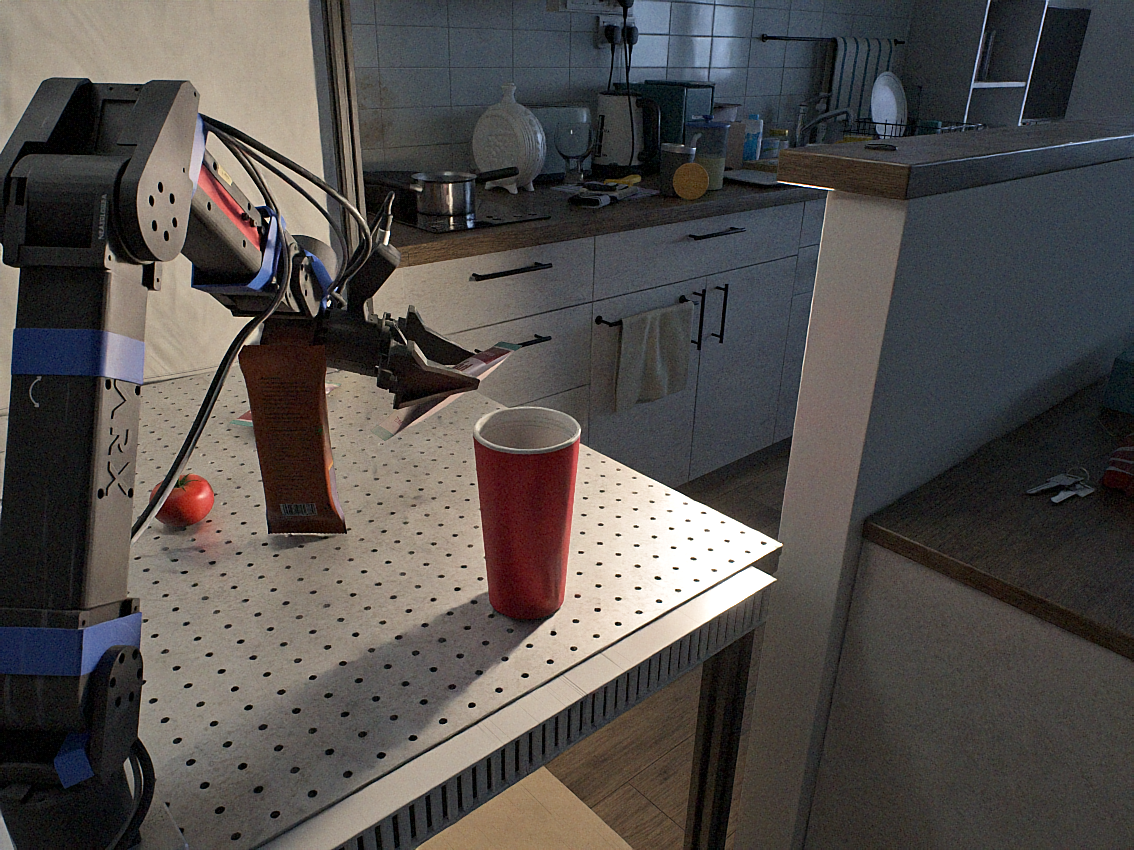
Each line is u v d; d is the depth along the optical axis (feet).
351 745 1.920
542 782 4.160
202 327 3.967
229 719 1.986
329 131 4.100
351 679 2.119
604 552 2.673
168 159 1.607
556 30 7.592
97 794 1.527
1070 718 2.498
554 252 5.943
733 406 8.057
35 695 1.453
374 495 2.979
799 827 3.425
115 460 1.562
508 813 3.988
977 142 2.895
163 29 3.479
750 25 9.231
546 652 2.228
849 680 3.088
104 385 1.519
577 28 7.734
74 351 1.502
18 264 1.502
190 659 2.175
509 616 2.348
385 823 1.769
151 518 2.161
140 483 3.040
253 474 3.105
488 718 2.019
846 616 3.036
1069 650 2.447
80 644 1.456
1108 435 3.504
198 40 3.570
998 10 12.010
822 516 2.876
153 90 1.637
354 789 1.810
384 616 2.354
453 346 2.870
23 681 1.455
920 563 2.719
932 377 2.856
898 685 2.931
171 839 1.632
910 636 2.842
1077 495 3.004
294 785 1.814
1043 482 3.106
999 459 3.276
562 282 6.086
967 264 2.749
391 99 6.767
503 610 2.350
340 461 3.215
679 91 7.579
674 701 5.770
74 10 3.266
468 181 5.800
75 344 1.503
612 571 2.578
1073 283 3.476
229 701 2.040
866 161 2.388
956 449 3.215
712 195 6.939
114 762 1.517
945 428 3.076
